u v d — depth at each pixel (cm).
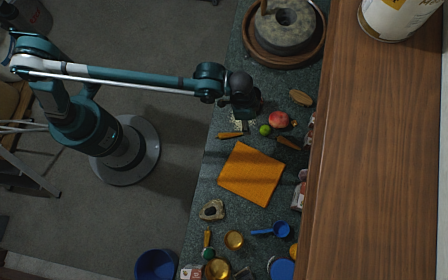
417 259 53.3
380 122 60.2
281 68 158.7
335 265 54.0
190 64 261.5
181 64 262.2
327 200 57.0
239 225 141.4
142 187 236.2
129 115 248.0
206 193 146.4
